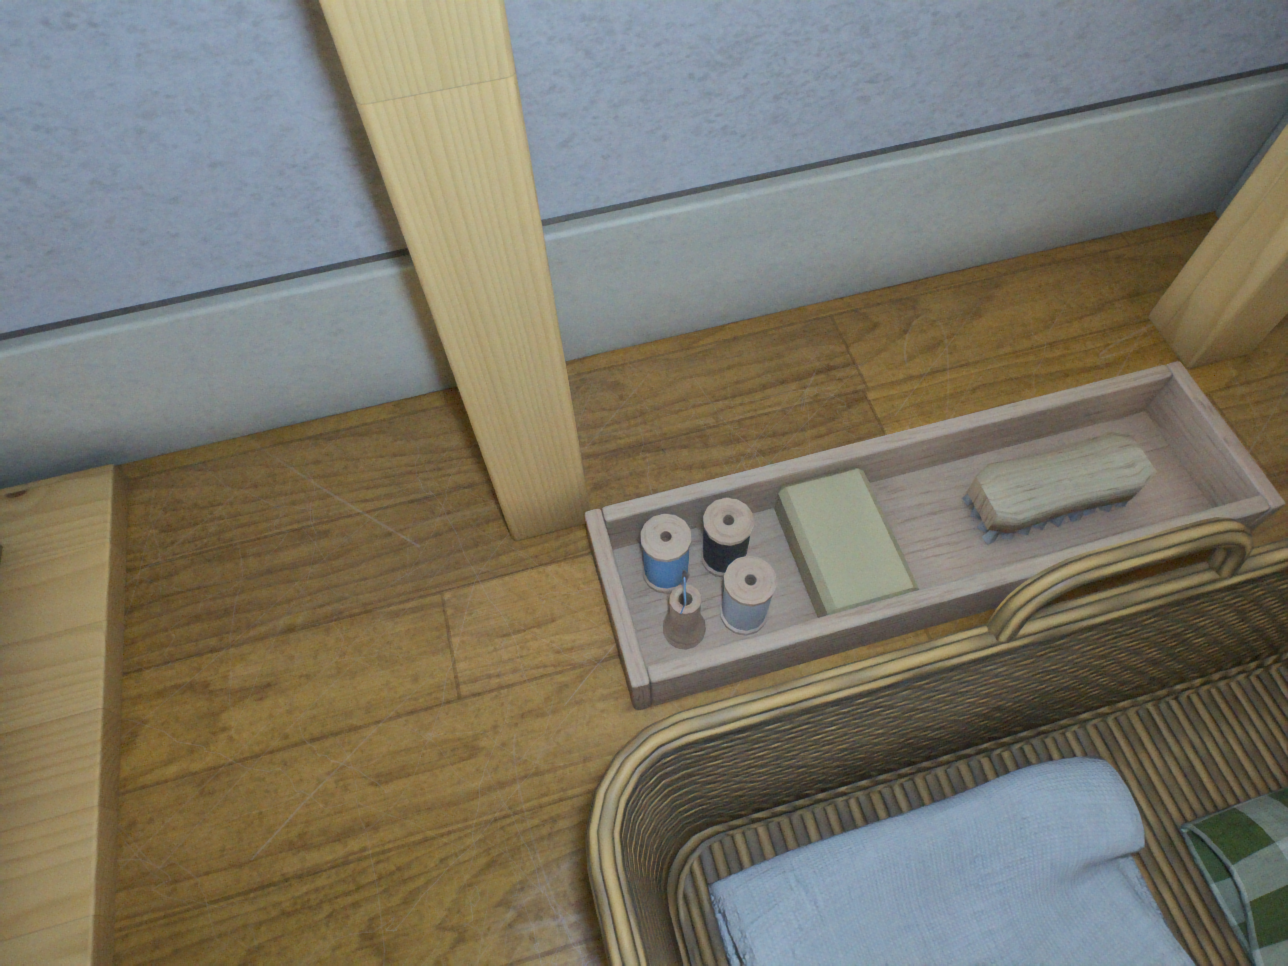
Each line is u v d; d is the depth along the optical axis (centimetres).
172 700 42.8
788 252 50.0
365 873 38.7
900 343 53.3
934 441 45.5
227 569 46.4
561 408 37.5
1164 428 48.6
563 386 36.3
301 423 51.1
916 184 48.1
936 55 42.6
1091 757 37.7
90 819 38.3
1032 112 47.6
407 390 51.0
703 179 45.2
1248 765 39.5
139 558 46.8
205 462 49.8
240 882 38.6
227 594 45.6
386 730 41.9
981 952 35.3
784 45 39.7
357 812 40.0
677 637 42.6
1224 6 45.0
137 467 49.7
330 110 36.4
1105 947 35.4
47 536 45.5
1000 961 35.1
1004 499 43.4
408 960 36.9
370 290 43.8
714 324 53.8
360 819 39.8
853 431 50.1
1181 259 56.4
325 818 39.9
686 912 36.9
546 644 43.9
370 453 49.9
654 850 34.7
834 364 52.6
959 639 29.7
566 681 42.9
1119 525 46.0
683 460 49.3
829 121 44.2
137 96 33.7
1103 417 48.9
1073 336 53.3
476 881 38.4
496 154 25.8
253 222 39.9
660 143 42.5
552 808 39.9
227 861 39.0
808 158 45.9
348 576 46.0
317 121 36.6
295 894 38.3
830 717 30.9
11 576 44.4
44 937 36.0
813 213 47.8
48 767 39.5
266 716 42.3
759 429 50.3
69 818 38.4
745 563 40.7
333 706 42.5
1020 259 56.6
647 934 28.5
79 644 42.5
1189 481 47.3
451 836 39.4
